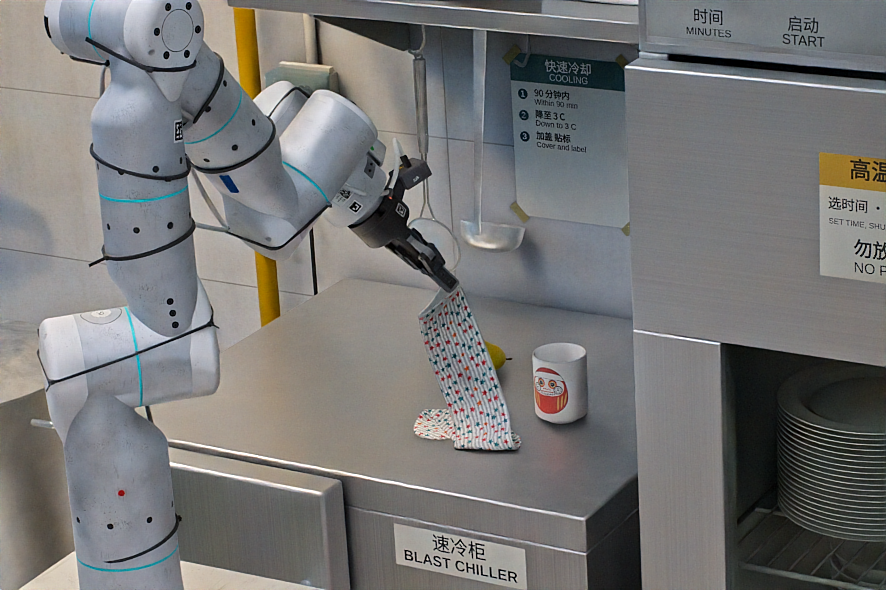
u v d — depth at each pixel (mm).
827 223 3018
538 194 4019
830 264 3033
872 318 3030
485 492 3428
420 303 4106
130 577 3119
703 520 3243
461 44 4001
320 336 3996
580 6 3587
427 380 3804
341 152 3274
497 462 3516
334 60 4132
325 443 3610
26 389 4134
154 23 2915
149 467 3088
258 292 4287
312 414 3709
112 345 3032
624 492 3429
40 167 4523
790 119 2998
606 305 4025
